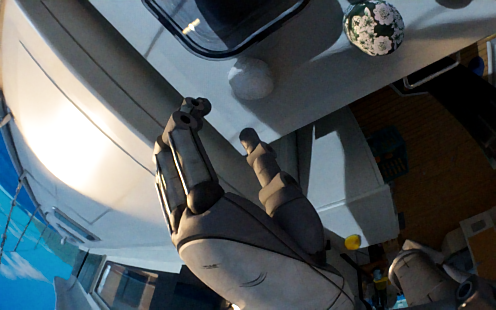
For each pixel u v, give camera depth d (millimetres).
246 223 78
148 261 1005
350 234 804
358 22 195
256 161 146
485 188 1654
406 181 1793
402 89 918
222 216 77
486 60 701
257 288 74
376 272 1172
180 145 98
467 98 484
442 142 1355
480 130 410
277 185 123
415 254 204
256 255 74
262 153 148
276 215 103
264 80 306
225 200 82
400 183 1827
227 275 78
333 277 80
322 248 87
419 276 141
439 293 82
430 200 1983
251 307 81
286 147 910
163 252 886
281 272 73
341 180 711
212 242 76
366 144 732
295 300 71
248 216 80
